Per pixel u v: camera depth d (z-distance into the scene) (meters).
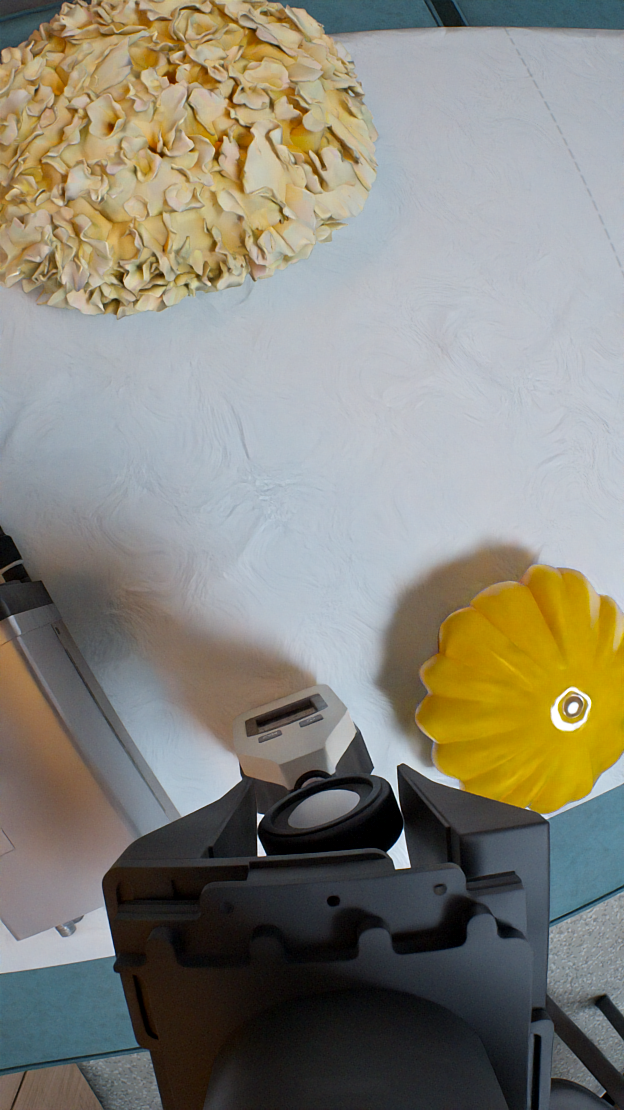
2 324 0.326
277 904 0.120
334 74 0.273
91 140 0.236
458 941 0.116
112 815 0.254
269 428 0.345
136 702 0.335
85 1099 0.848
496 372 0.362
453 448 0.358
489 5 0.370
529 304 0.366
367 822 0.187
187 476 0.339
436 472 0.357
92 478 0.333
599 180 0.375
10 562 0.312
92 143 0.236
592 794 0.369
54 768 0.251
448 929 0.120
